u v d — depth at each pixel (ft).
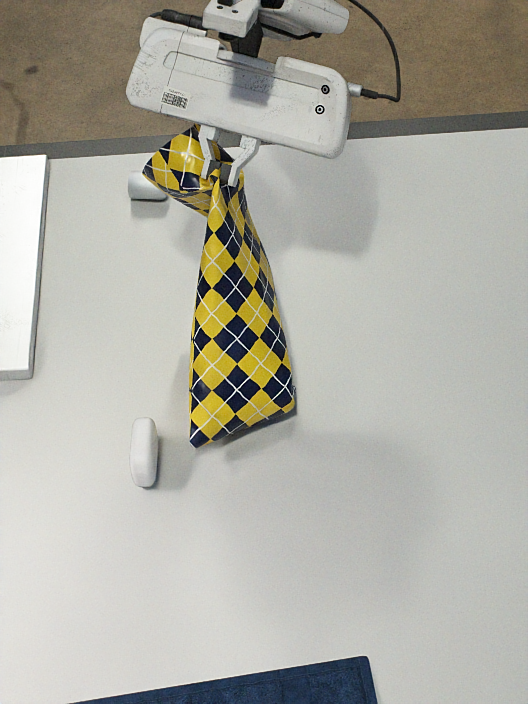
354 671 3.636
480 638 3.695
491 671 3.632
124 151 5.026
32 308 4.461
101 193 4.876
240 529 3.952
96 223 4.780
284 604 3.789
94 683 3.665
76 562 3.908
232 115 3.901
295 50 9.148
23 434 4.208
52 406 4.272
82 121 8.792
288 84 3.878
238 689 3.619
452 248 4.621
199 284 4.003
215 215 3.946
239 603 3.798
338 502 3.994
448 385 4.250
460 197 4.775
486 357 4.313
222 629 3.750
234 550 3.908
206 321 3.985
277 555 3.890
